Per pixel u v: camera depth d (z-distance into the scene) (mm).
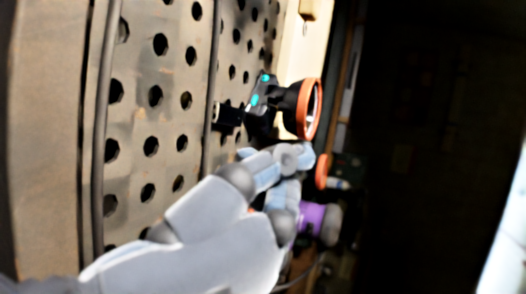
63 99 139
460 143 2190
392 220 2470
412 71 2255
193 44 236
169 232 104
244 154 184
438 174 2283
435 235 2341
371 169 2494
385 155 2432
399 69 2306
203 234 105
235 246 108
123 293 85
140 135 201
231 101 325
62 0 125
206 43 254
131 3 167
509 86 1990
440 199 2297
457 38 2100
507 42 1948
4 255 134
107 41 151
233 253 107
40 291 71
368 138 2469
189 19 224
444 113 2213
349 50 1682
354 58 1673
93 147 161
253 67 363
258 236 115
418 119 2283
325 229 528
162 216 245
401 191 2414
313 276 2046
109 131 174
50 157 139
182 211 108
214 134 303
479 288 3468
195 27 234
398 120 2347
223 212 111
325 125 1832
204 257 101
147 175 217
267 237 117
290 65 451
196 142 273
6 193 122
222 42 279
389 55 2321
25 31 112
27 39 114
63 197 150
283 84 448
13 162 120
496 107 2050
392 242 2489
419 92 2255
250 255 111
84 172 162
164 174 236
